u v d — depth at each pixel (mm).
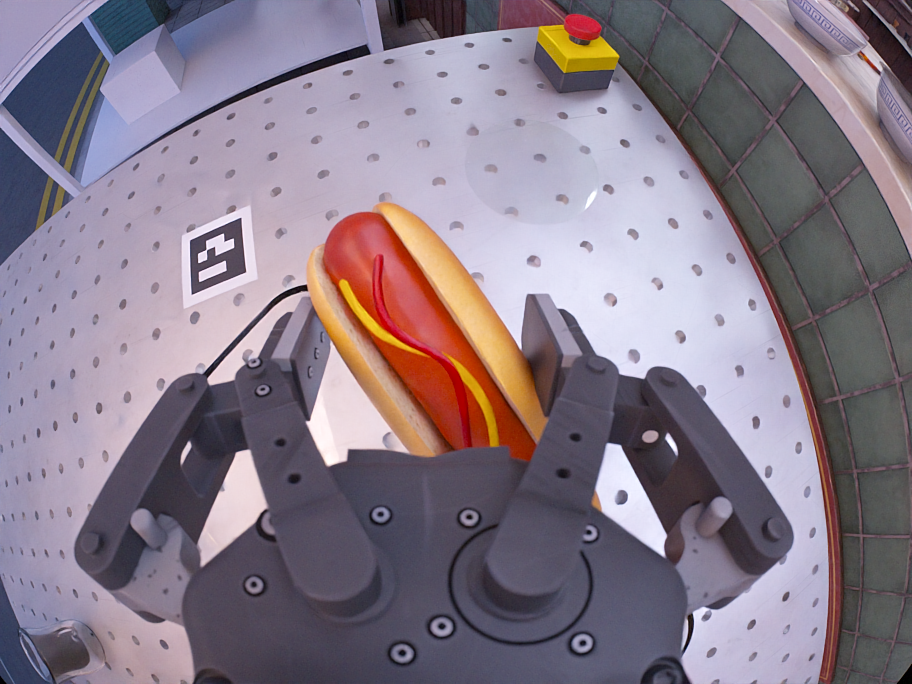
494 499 66
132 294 339
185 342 324
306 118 391
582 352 111
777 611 237
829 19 155
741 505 59
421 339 114
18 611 204
